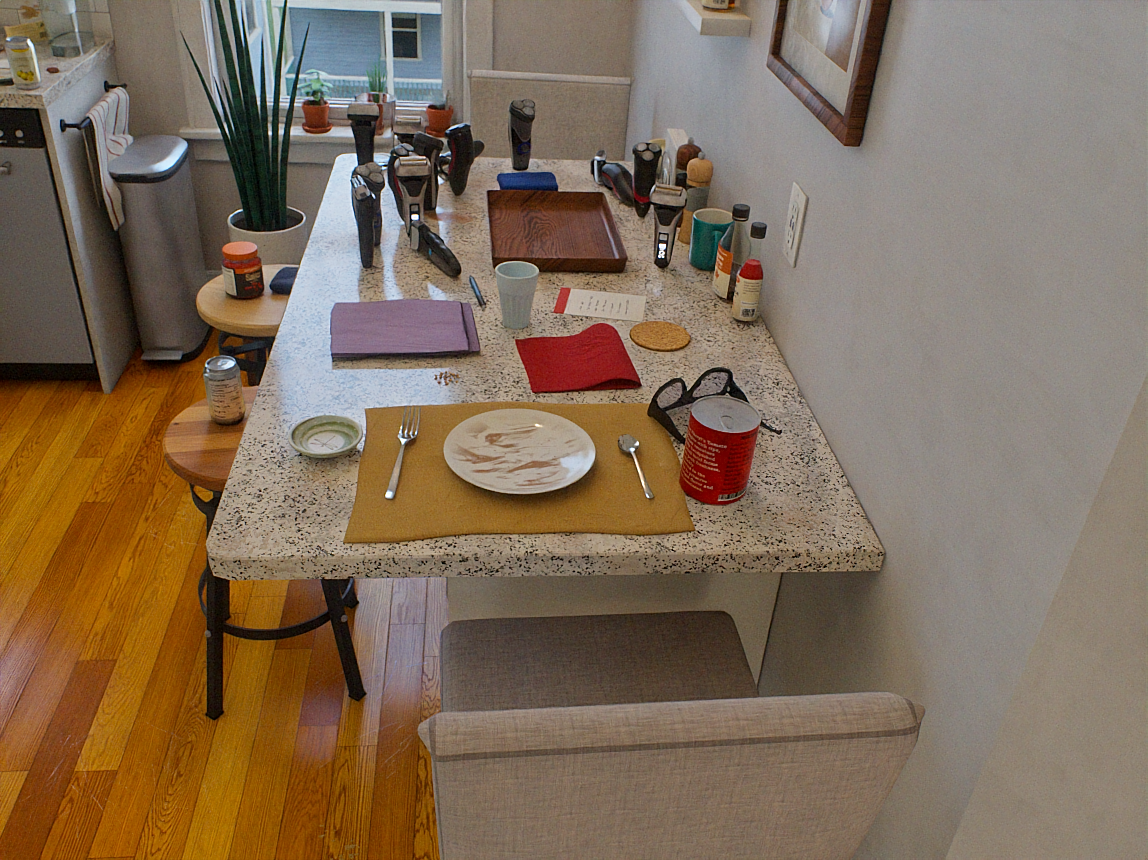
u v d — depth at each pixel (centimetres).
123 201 301.8
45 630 229.7
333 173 224.5
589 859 97.0
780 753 91.2
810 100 145.2
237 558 116.4
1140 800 88.4
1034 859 99.6
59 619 232.8
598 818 93.5
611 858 97.4
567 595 164.0
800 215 155.4
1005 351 96.9
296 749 206.4
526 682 137.6
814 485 135.1
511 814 91.5
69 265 289.4
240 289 235.1
